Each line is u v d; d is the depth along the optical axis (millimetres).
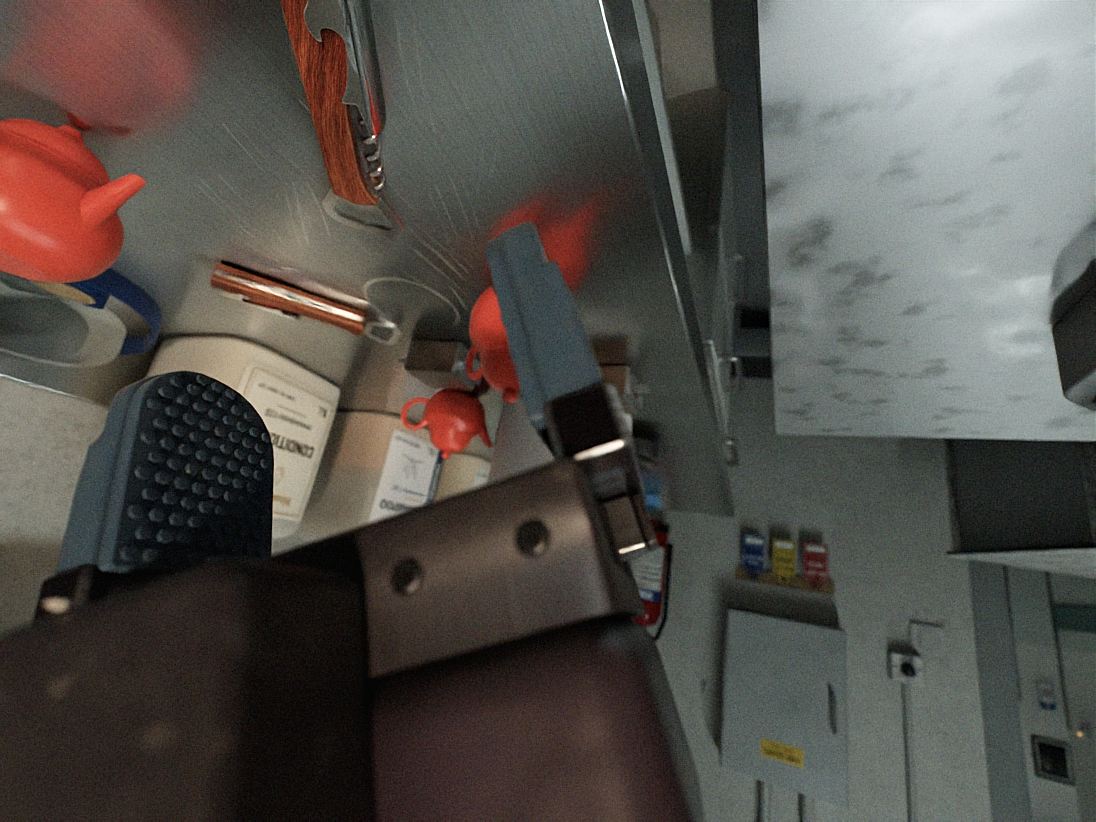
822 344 353
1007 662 1381
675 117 921
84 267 227
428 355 406
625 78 168
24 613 478
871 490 1668
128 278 396
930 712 1418
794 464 1798
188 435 108
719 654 1693
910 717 1417
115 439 96
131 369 537
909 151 198
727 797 1549
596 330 345
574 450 66
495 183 224
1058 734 3524
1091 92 166
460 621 56
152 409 102
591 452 66
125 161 254
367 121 182
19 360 456
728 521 1827
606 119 182
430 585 59
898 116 185
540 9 150
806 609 1630
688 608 1784
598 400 68
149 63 193
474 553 59
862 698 1492
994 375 354
